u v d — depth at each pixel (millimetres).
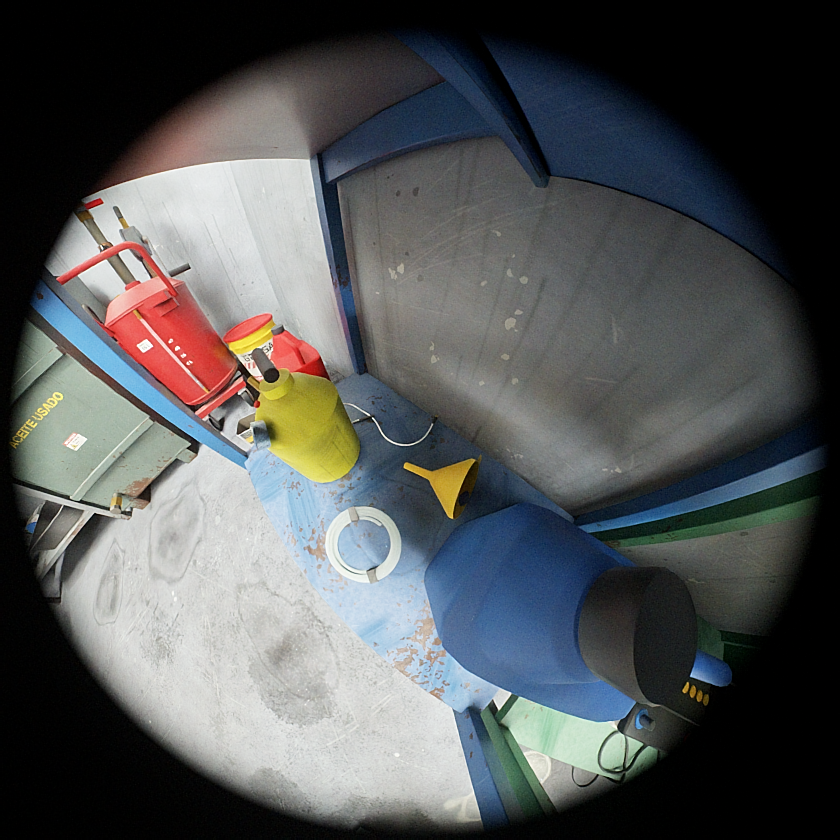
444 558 257
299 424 261
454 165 118
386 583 306
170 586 272
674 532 152
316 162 140
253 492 562
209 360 530
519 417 372
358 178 182
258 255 672
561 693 54
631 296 115
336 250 308
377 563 329
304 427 266
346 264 351
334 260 323
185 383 469
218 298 649
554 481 404
